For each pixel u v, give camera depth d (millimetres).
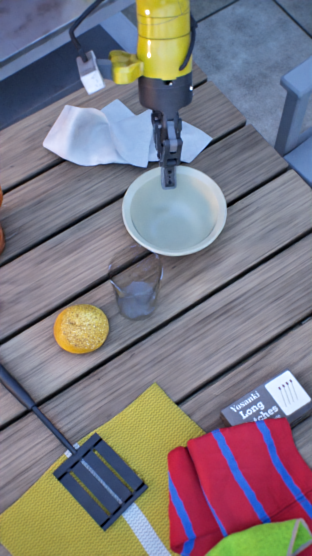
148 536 987
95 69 1029
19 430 1049
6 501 1008
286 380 1049
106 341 1105
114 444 1038
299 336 1108
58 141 1224
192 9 2385
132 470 1018
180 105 1076
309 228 1189
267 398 1038
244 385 1075
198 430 1046
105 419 1055
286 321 1118
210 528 986
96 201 1210
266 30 2346
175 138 1076
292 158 1608
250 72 2277
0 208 1205
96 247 1174
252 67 2285
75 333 1074
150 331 1120
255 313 1124
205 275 1152
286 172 1234
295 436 1044
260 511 988
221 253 1168
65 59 1884
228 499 993
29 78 1858
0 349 1101
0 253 1161
